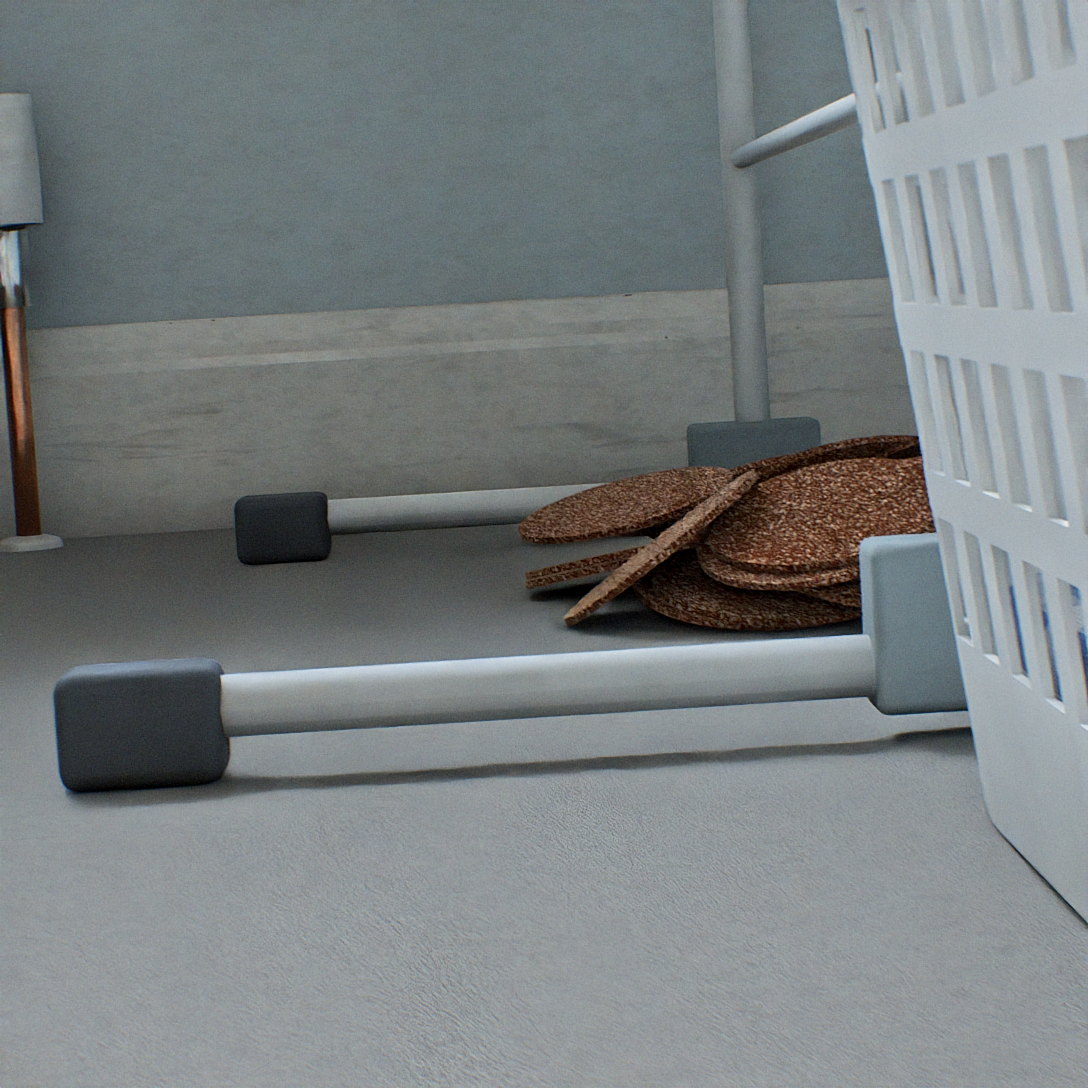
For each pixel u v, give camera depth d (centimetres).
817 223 169.8
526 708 81.7
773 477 114.3
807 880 64.3
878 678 81.4
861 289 169.6
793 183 169.5
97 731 80.8
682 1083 48.9
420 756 84.2
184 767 80.9
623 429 169.4
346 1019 54.5
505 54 168.3
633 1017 53.4
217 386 168.5
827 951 57.6
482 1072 50.3
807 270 170.0
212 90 168.0
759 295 145.5
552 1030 52.9
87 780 80.9
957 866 64.8
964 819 70.1
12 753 89.3
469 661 82.1
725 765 79.7
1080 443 50.5
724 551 108.5
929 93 73.6
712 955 57.9
